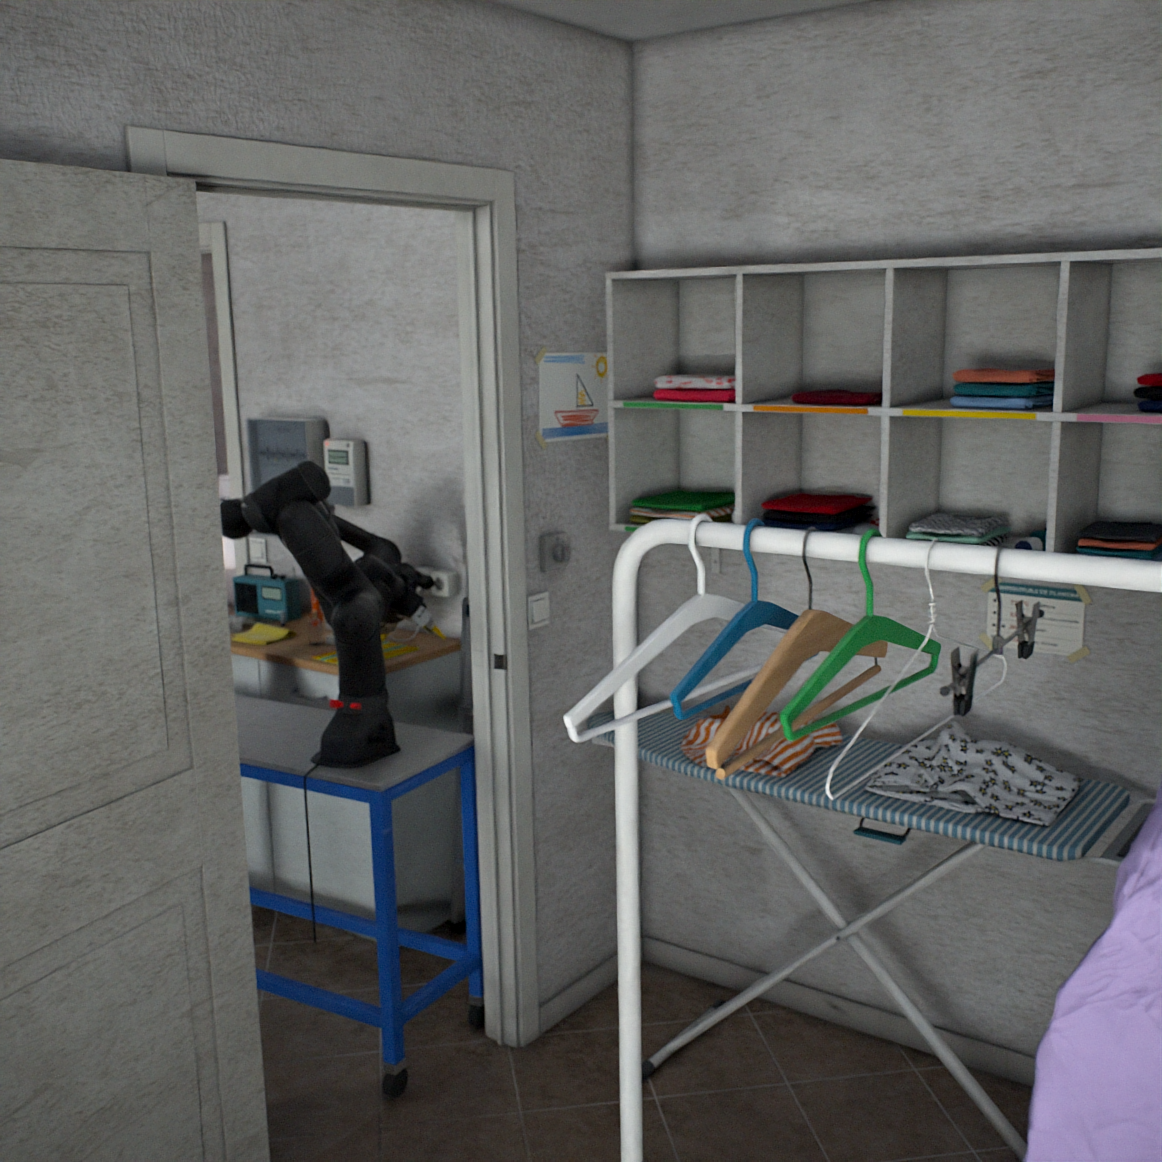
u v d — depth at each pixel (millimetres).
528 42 2905
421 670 3755
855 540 1189
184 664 2223
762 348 2924
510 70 2867
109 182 2001
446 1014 3432
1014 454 2832
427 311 3769
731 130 3102
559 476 3163
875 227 2934
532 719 3177
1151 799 2792
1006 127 2729
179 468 2173
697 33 3110
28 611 1934
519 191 2933
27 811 1966
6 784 1924
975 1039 3131
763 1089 3073
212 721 2288
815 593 3184
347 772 2987
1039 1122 915
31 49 1984
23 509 1913
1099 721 2829
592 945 3496
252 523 3068
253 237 4150
